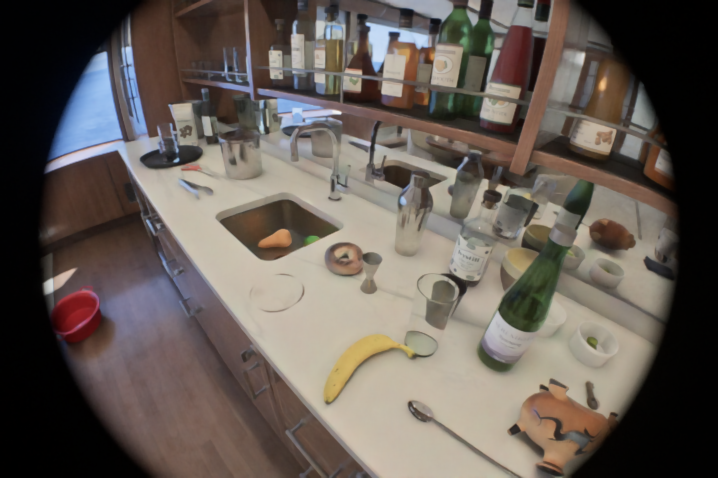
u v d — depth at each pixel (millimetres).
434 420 396
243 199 972
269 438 1115
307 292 618
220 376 1330
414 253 750
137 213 2445
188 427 1105
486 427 396
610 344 493
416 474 341
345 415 406
